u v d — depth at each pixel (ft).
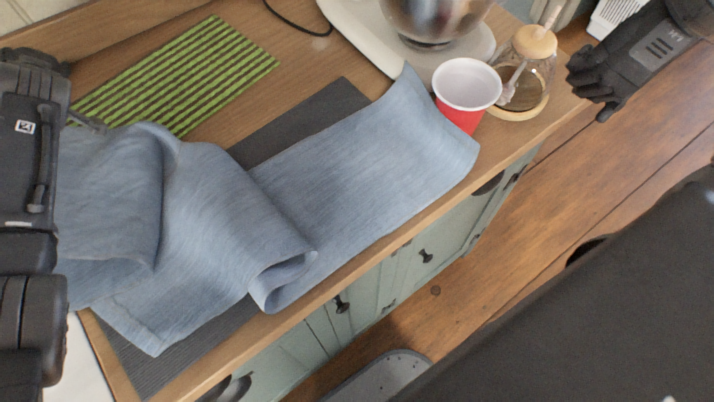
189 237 1.787
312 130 2.153
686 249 0.413
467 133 1.984
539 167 5.573
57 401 1.577
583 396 0.352
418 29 2.008
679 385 0.356
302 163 2.048
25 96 1.474
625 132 5.843
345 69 2.377
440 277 4.860
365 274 2.550
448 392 0.354
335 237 1.862
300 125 2.169
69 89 1.588
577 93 1.488
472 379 0.358
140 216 1.790
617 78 1.313
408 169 2.031
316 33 2.487
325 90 2.282
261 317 1.721
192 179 1.831
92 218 1.847
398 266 2.893
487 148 2.118
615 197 5.356
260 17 2.584
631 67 1.280
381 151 2.081
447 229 3.160
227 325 1.690
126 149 1.923
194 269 1.789
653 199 5.341
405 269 3.141
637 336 0.374
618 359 0.365
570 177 5.498
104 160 1.944
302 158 2.062
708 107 6.051
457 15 1.895
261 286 1.605
